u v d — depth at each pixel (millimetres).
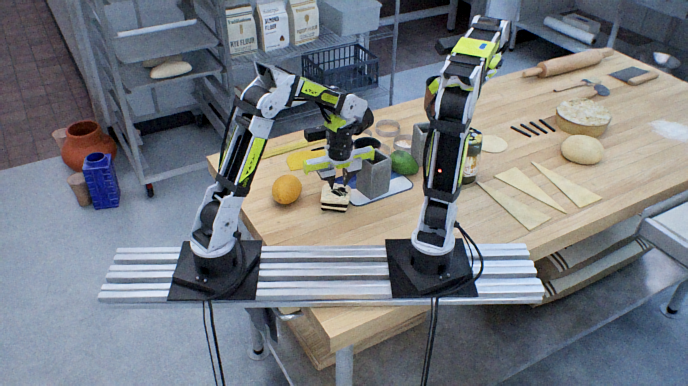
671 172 1716
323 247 1374
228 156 1215
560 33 4284
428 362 1298
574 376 2210
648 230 1546
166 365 2223
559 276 1975
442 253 1239
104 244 2760
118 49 2697
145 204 3007
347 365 1379
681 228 1512
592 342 2339
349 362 1376
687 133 1895
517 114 1981
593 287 2209
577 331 2039
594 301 2153
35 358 2239
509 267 1340
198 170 3257
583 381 2193
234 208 1219
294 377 1873
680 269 2294
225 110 3058
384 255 1355
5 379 2163
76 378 2171
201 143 3481
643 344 2335
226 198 1189
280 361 1921
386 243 1380
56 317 2402
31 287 2533
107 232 2829
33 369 2200
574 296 2171
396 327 1997
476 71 1052
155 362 2233
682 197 1614
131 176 3202
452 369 1906
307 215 1533
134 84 2713
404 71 4309
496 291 1270
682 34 4085
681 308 2491
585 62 2245
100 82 3200
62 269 2624
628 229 2158
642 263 2318
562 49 4676
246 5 3060
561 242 1503
